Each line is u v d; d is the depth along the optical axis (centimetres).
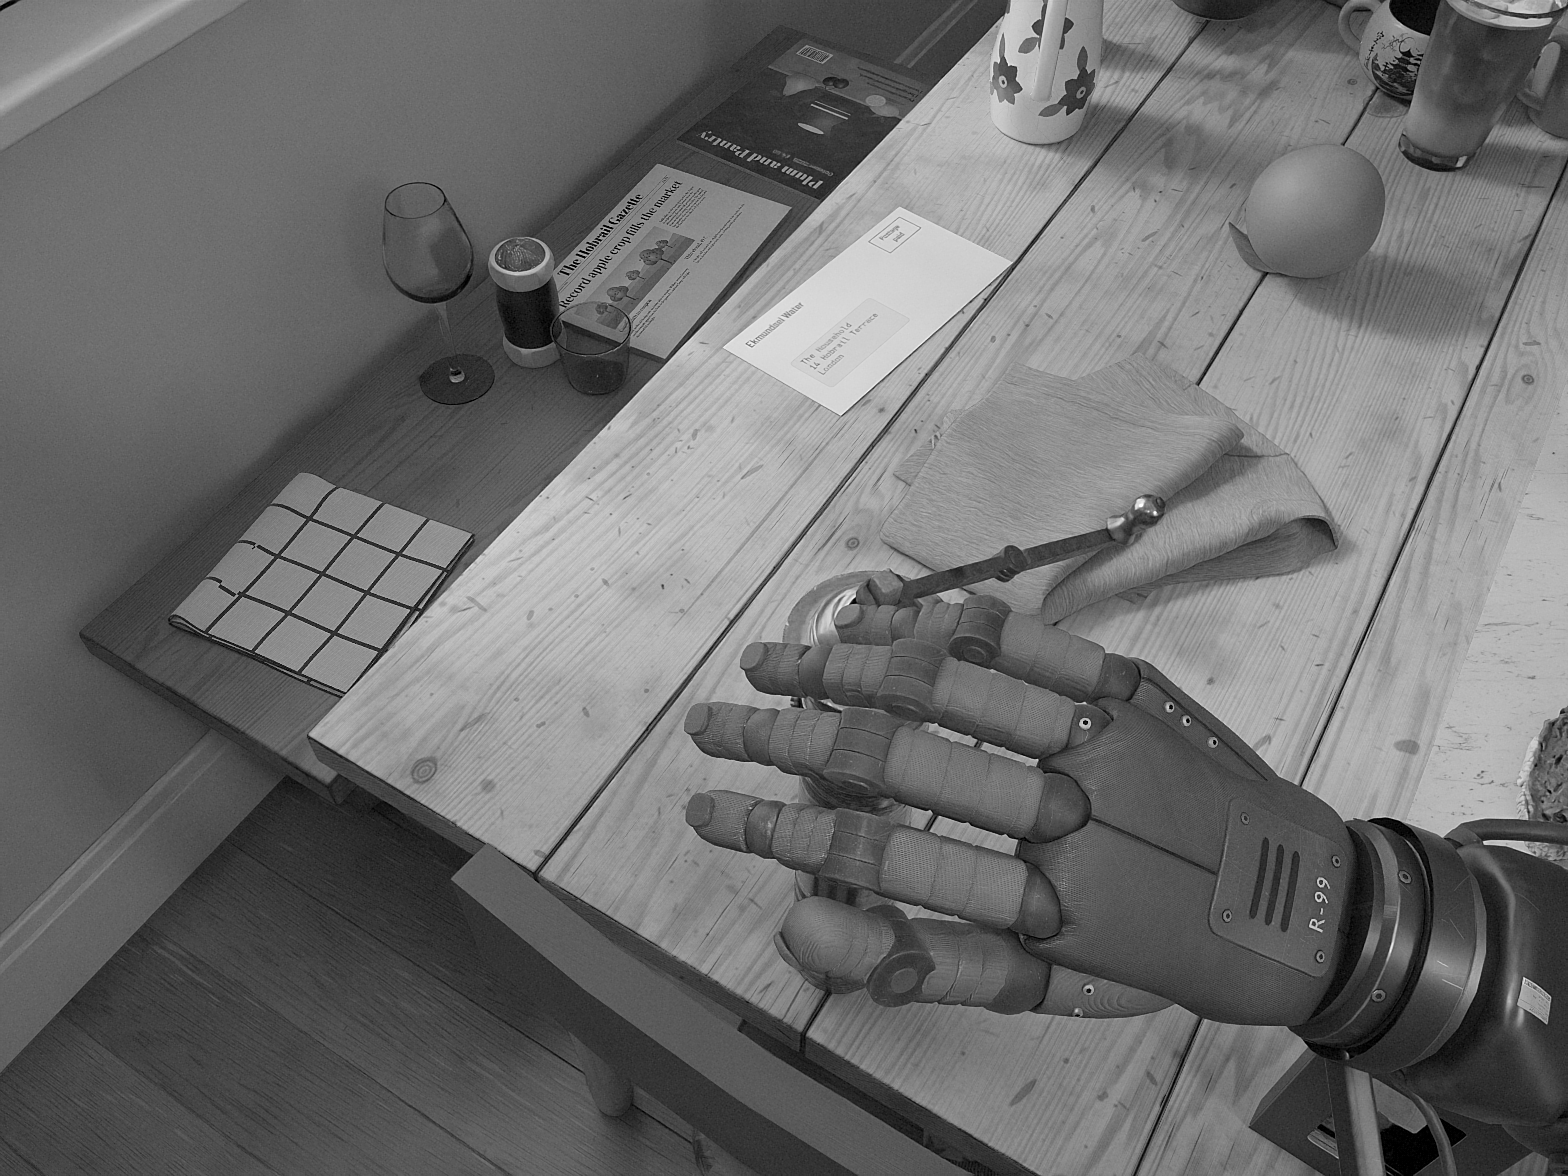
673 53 174.1
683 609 86.0
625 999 55.5
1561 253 108.8
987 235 109.4
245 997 147.2
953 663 32.7
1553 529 90.8
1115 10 130.7
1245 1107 67.5
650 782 78.3
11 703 124.5
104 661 122.7
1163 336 102.2
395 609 122.6
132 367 120.3
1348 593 87.4
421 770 78.7
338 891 154.9
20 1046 142.8
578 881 74.5
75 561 124.0
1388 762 79.7
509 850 75.6
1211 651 84.5
